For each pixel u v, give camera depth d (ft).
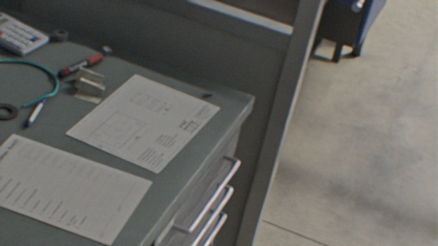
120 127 6.214
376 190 10.903
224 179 6.307
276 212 10.316
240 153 7.687
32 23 7.175
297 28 6.827
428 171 11.364
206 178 6.271
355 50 13.393
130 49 7.614
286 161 11.123
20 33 6.913
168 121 6.349
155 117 6.366
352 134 11.793
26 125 6.066
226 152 6.563
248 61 7.197
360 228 10.293
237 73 7.296
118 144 6.057
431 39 14.219
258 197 7.794
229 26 7.061
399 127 12.078
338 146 11.532
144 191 5.703
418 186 11.083
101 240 5.294
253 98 6.748
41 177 5.675
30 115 6.189
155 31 7.419
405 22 14.565
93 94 6.478
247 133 7.553
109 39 7.652
